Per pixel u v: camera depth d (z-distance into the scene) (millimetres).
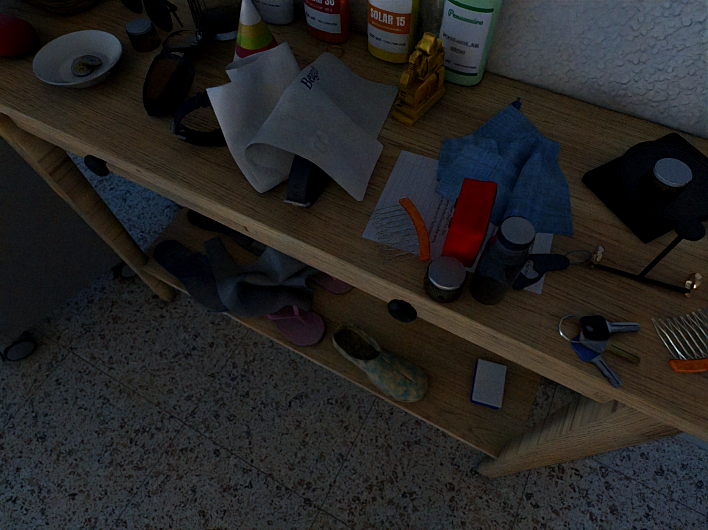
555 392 1152
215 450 1095
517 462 807
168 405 1152
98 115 541
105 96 558
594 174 472
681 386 368
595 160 492
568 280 418
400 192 474
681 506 1020
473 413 937
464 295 412
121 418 1137
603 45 486
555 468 1063
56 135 542
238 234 1157
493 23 487
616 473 1056
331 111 452
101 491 1054
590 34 483
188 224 1192
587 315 401
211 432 1117
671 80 480
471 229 380
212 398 1159
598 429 508
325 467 1072
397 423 1120
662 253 380
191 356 1216
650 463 1066
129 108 546
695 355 379
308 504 1034
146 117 538
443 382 971
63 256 1114
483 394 925
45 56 568
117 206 1478
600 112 530
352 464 1075
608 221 451
